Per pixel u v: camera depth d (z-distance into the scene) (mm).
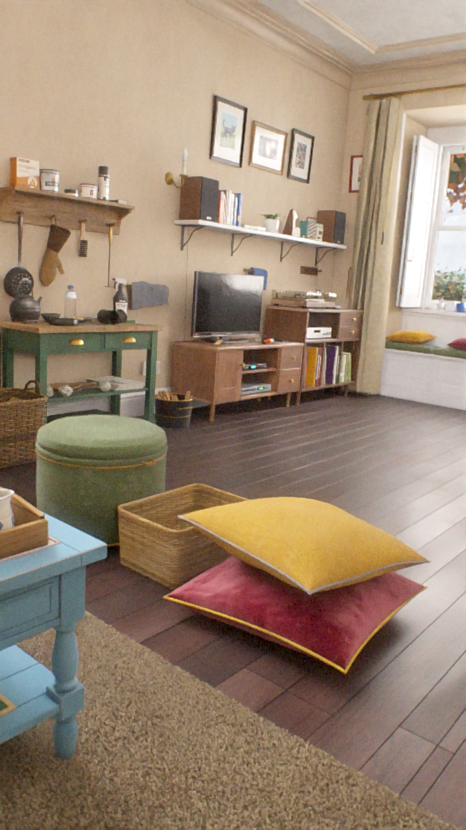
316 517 1749
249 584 1683
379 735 1325
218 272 4278
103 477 2034
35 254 3434
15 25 3090
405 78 5148
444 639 1723
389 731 1339
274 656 1594
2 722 1074
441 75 4957
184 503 2252
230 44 4271
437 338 5762
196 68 4075
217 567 1829
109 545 2086
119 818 1051
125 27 3594
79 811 1059
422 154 5412
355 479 3150
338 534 1687
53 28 3252
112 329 3422
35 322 3366
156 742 1241
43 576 1021
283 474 3151
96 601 1801
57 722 1164
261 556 1599
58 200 3459
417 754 1273
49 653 1505
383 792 1141
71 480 2036
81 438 2044
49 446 2057
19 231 3277
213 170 4374
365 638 1565
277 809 1098
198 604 1699
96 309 3823
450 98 4939
